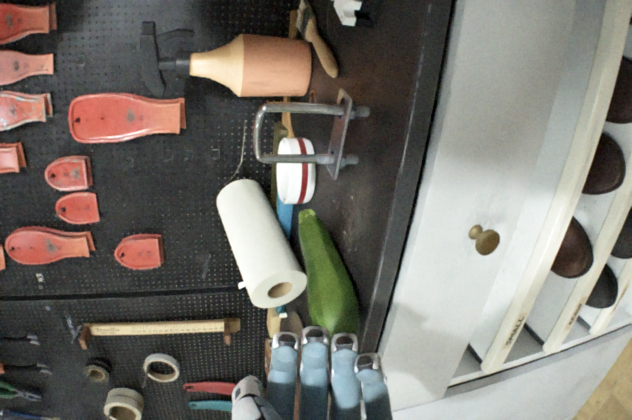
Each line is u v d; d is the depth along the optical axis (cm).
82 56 54.9
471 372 53.0
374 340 38.7
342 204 42.4
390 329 39.5
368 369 18.1
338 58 41.4
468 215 34.5
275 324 81.9
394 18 28.5
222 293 85.8
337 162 35.7
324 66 42.6
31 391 82.6
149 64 48.0
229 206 64.2
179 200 72.6
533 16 26.4
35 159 60.2
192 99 64.2
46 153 60.4
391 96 30.1
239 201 63.8
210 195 73.9
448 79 27.9
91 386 89.2
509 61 27.9
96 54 55.5
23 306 72.9
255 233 59.0
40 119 55.5
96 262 73.5
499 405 58.7
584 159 36.6
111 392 90.3
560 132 38.8
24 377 82.0
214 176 72.3
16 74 51.9
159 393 96.6
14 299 72.0
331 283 37.0
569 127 37.4
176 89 62.6
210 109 66.0
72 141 61.0
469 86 28.1
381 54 31.2
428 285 37.5
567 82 36.8
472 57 26.9
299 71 51.3
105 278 75.8
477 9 25.1
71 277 73.3
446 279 37.9
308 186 51.5
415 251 34.7
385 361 41.7
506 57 27.6
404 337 40.5
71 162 60.8
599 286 56.6
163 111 61.7
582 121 35.3
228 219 63.4
